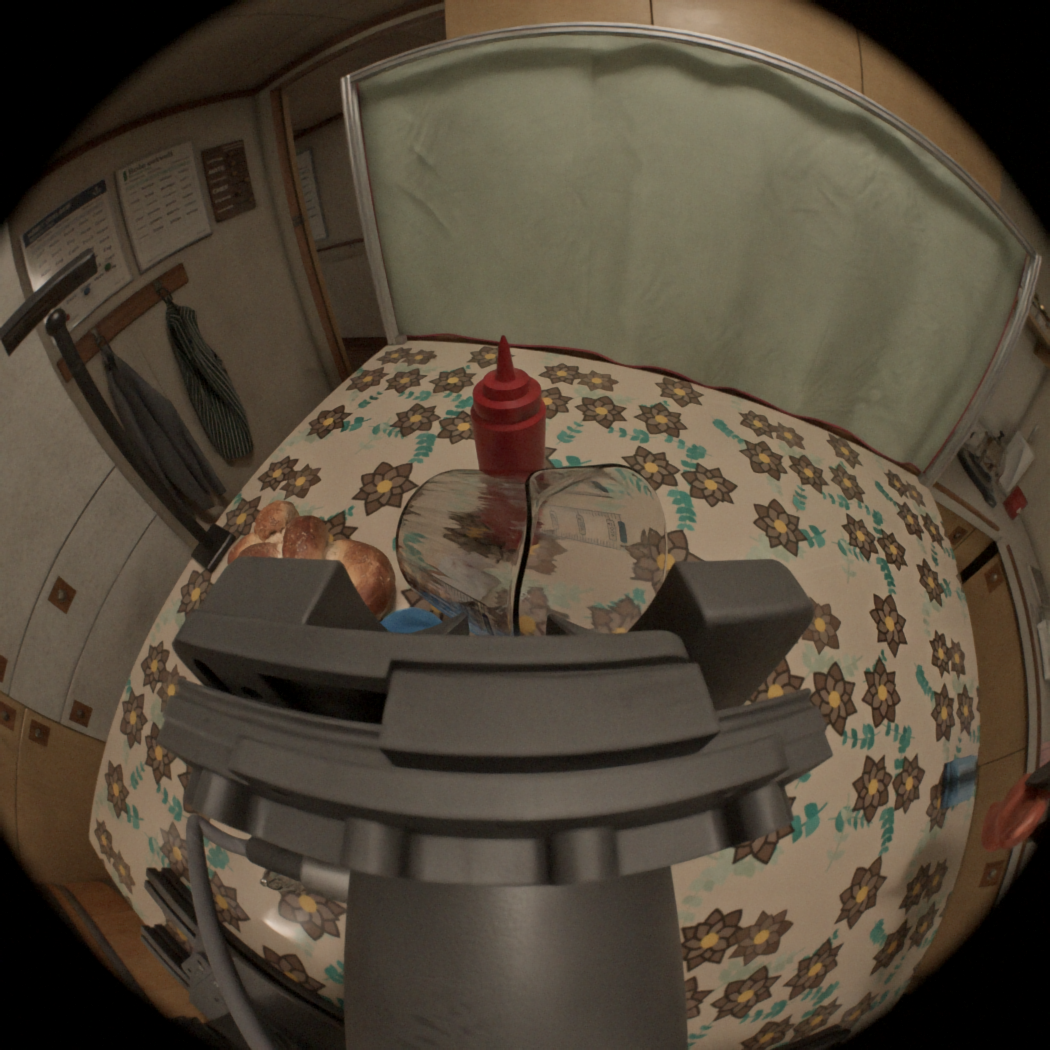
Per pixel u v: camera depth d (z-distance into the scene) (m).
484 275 0.528
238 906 0.129
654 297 0.466
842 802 0.183
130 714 0.227
